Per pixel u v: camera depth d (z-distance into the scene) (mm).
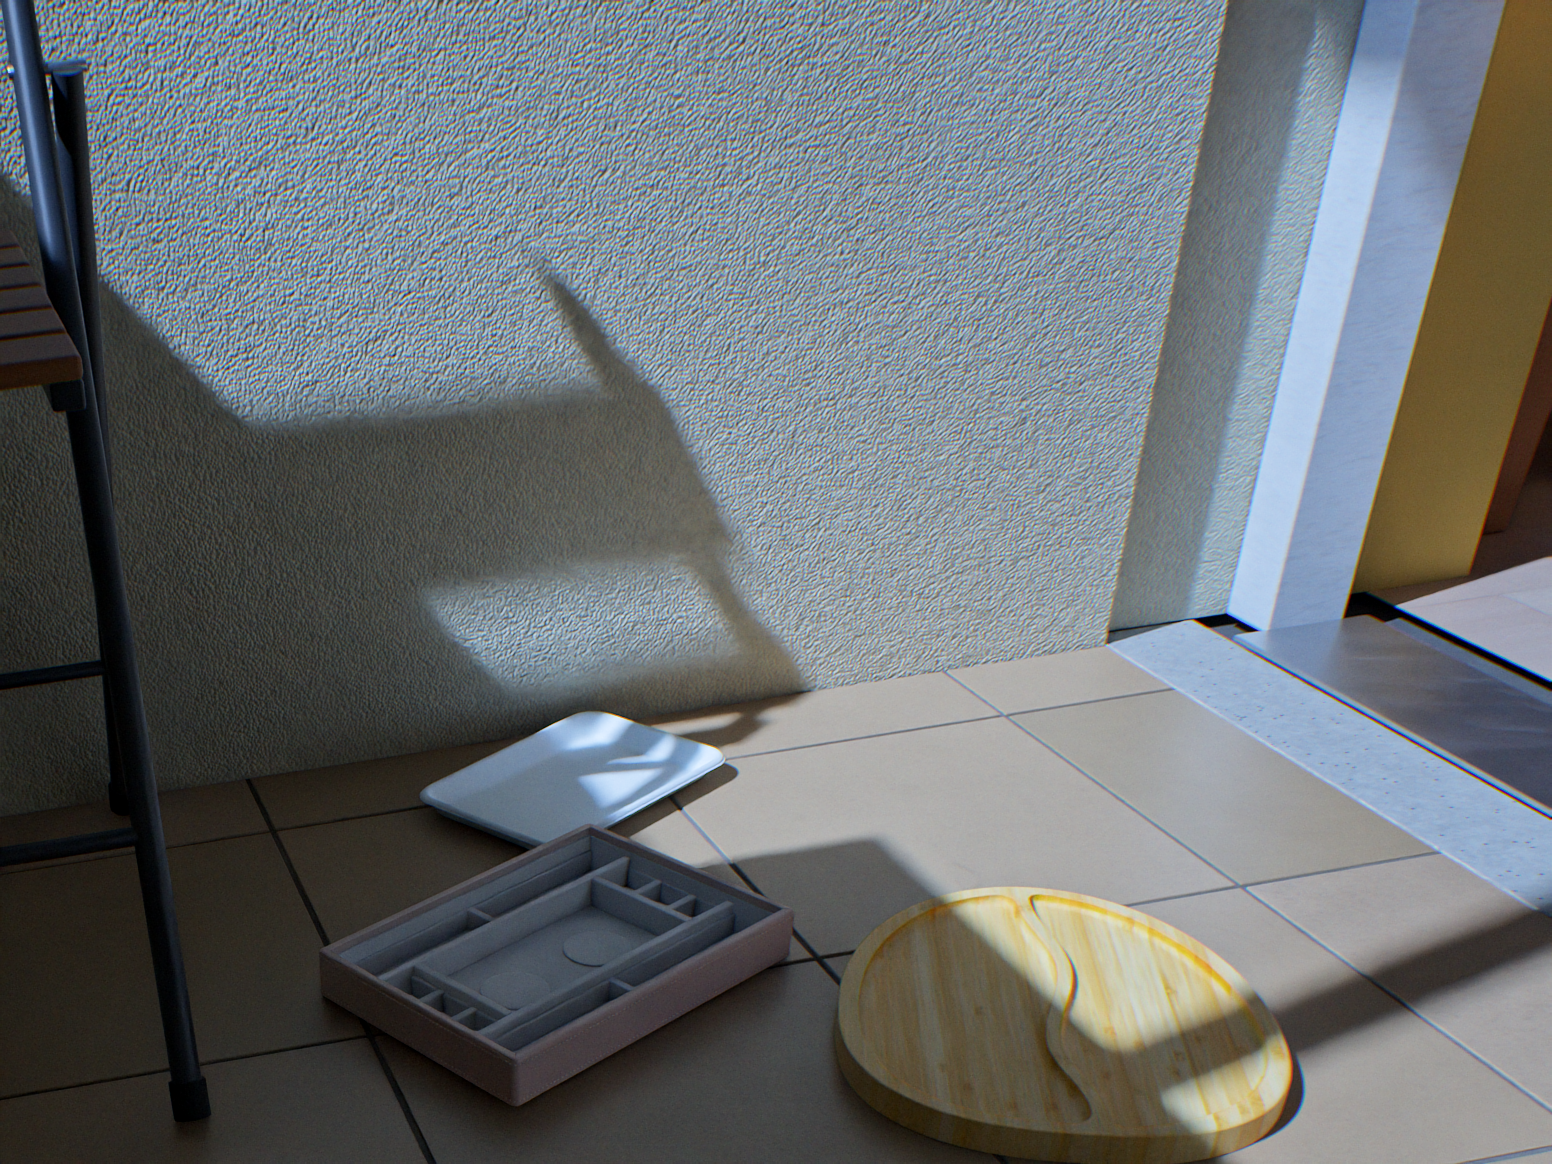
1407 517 1620
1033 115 1351
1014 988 1151
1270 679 1521
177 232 1285
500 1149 1079
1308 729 1442
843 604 1535
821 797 1410
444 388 1377
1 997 1262
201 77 1236
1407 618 1630
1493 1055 1080
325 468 1393
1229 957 1186
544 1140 1083
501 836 1389
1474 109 1379
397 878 1357
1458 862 1263
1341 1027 1114
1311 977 1160
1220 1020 1106
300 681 1481
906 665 1577
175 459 1368
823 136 1331
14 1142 1122
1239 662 1553
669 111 1303
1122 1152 1018
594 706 1542
